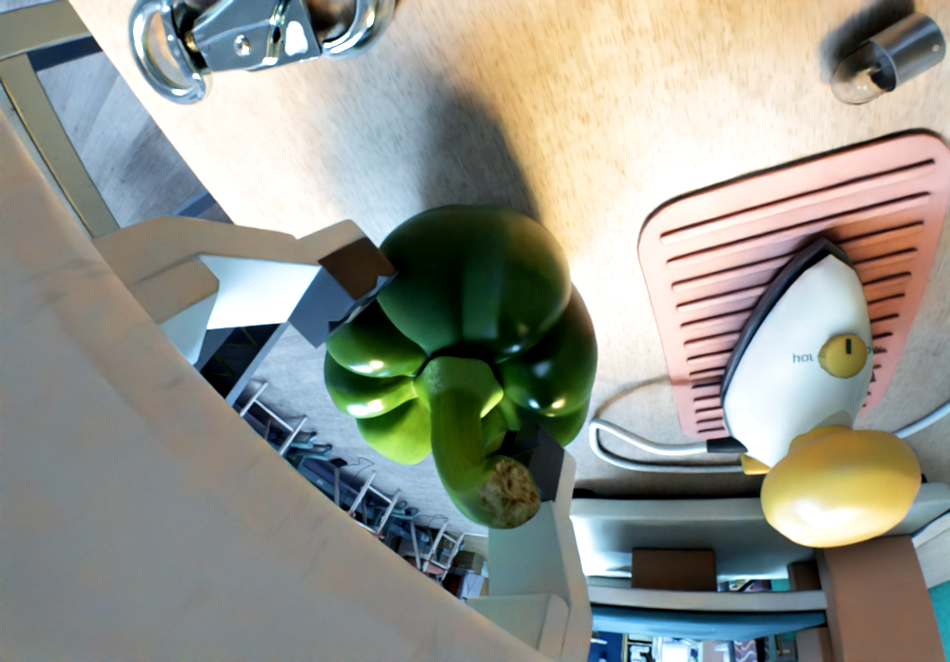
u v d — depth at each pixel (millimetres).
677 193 113
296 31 90
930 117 67
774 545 259
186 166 1165
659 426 213
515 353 83
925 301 106
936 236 86
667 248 126
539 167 120
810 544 102
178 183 1233
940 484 167
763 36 72
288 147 133
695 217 114
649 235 124
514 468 58
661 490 279
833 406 100
